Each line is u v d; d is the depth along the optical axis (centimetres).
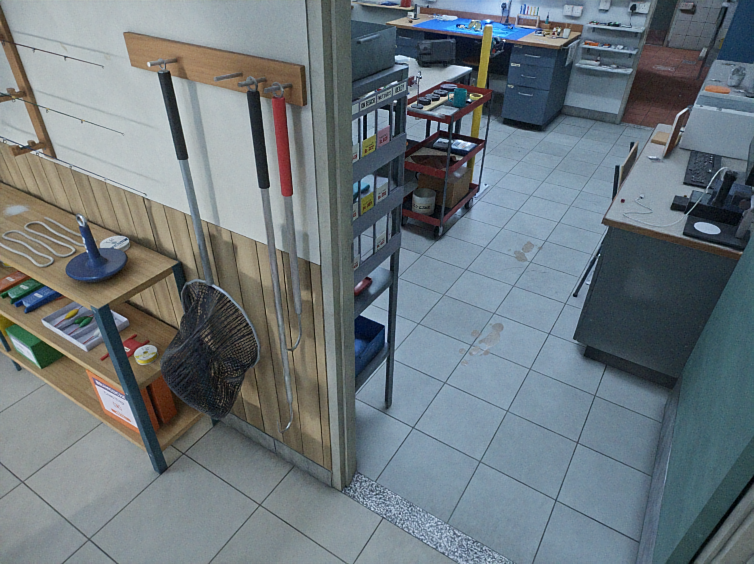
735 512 110.8
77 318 196.6
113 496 188.5
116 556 171.3
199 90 126.2
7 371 237.2
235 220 144.2
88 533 177.4
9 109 181.9
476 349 255.0
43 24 146.8
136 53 129.5
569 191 402.0
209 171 139.6
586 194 398.3
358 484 194.0
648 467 202.8
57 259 169.5
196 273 169.3
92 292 155.6
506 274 308.4
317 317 145.9
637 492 194.0
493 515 185.3
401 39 534.0
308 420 177.6
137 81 137.1
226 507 185.8
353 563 171.0
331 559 171.7
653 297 218.4
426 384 235.6
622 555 174.9
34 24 149.1
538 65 475.9
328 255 131.3
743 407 118.8
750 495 106.0
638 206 219.6
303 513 184.5
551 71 472.5
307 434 182.9
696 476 136.8
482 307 282.2
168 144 143.4
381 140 143.4
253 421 201.0
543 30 508.7
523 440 211.8
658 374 236.1
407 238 339.9
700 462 137.9
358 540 177.0
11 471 196.1
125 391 170.8
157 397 191.9
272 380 177.3
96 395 211.1
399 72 141.3
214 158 135.8
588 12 497.4
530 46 471.6
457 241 338.0
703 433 145.7
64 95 159.0
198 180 144.2
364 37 127.0
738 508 109.9
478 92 335.5
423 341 259.0
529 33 498.3
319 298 141.2
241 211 140.8
